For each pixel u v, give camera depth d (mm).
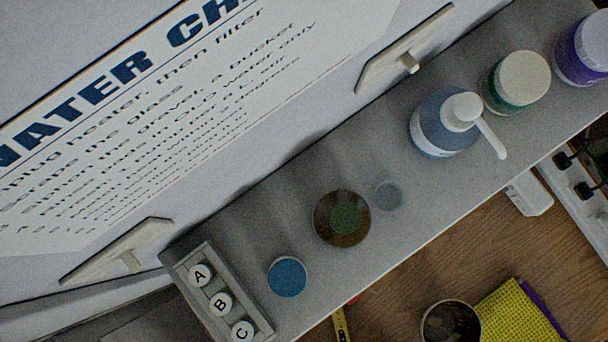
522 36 895
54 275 512
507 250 1256
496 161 883
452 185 880
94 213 400
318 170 878
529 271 1254
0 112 200
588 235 1239
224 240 870
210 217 873
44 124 226
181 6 212
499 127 886
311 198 876
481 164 883
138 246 619
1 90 188
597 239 1230
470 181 881
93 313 845
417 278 1249
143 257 797
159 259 868
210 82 310
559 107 889
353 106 802
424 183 880
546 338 1229
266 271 868
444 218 877
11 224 307
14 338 560
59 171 283
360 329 1241
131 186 399
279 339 863
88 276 583
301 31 333
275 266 780
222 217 872
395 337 1241
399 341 1241
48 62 191
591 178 1239
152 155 364
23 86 194
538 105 889
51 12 168
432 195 879
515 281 1238
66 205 341
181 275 817
